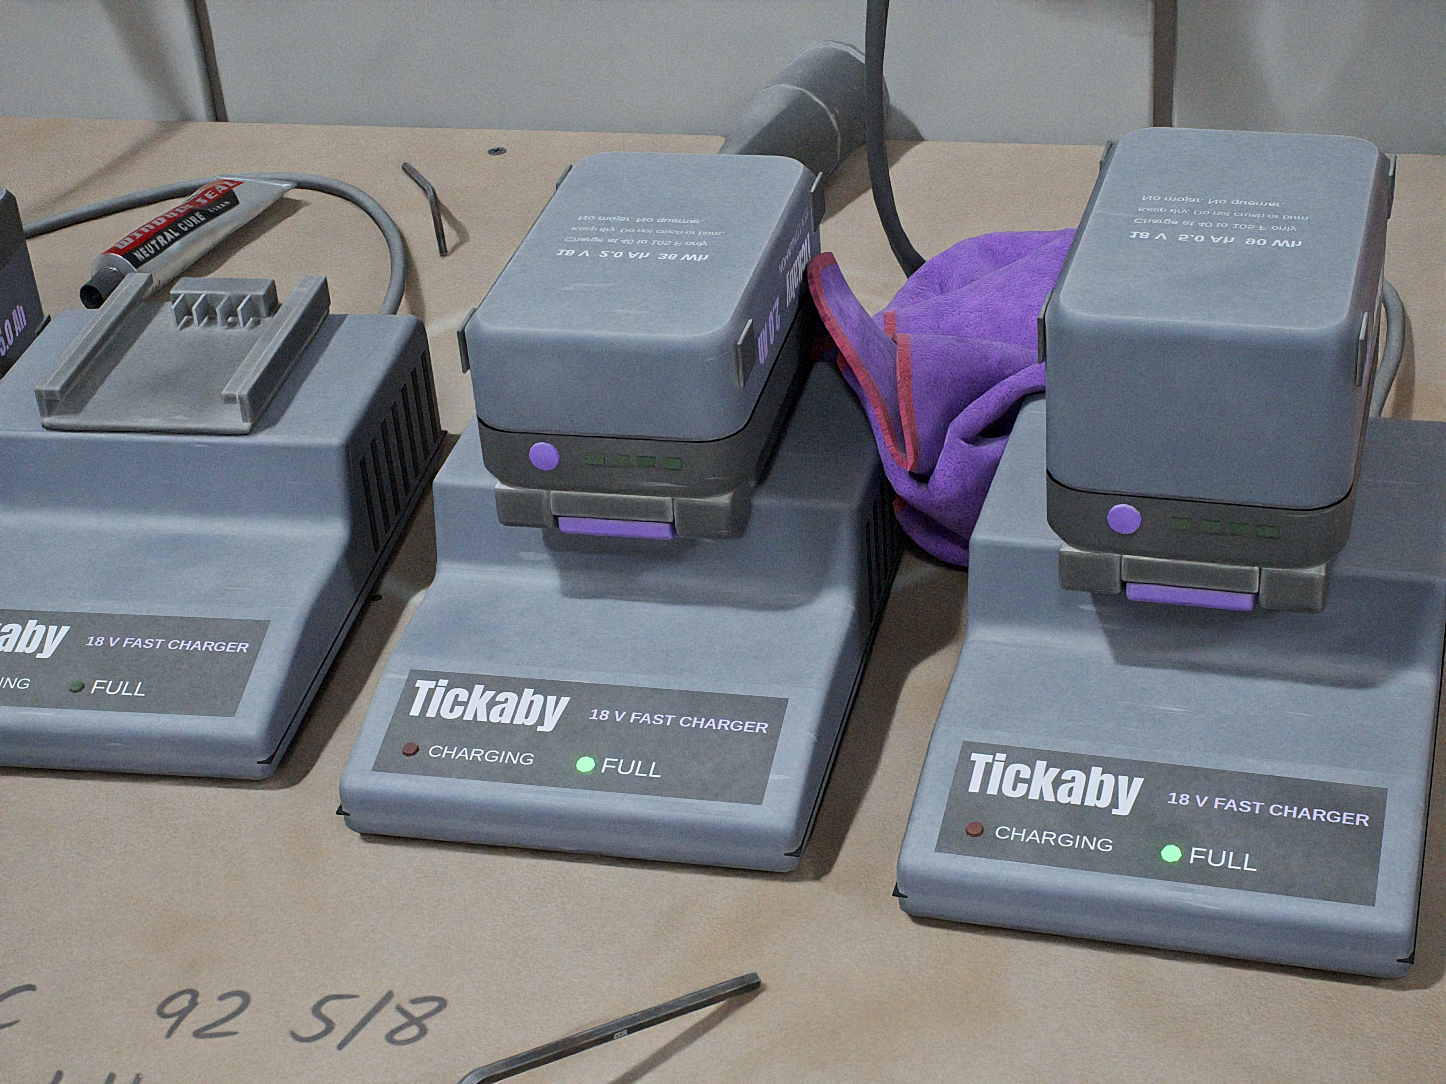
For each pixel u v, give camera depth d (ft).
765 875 2.182
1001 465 2.357
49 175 3.559
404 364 2.648
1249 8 3.268
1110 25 3.318
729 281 2.248
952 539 2.515
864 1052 1.994
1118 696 2.190
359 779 2.222
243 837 2.277
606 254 2.310
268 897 2.204
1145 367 2.020
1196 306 2.021
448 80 3.576
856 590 2.346
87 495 2.549
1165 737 2.137
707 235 2.330
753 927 2.127
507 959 2.115
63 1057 2.054
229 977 2.121
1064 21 3.329
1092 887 2.038
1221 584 2.112
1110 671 2.221
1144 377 2.025
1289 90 3.314
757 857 2.155
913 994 2.045
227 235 3.297
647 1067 1.997
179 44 3.643
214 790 2.338
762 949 2.103
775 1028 2.024
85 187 3.515
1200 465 2.053
